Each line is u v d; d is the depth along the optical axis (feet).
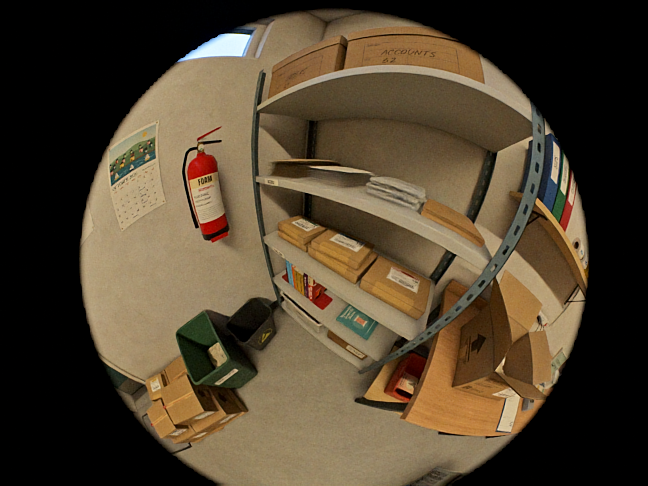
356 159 2.190
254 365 3.039
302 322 3.974
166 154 0.667
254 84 0.889
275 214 3.066
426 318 1.662
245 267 3.024
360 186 1.582
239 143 1.567
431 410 0.706
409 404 0.867
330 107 1.298
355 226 2.948
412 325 1.581
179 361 1.565
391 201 1.179
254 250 3.047
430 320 2.436
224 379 1.716
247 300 3.481
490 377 0.483
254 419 1.765
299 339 3.957
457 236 0.849
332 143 2.254
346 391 2.850
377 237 2.748
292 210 3.419
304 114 1.625
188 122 0.635
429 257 2.234
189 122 0.648
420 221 0.912
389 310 1.753
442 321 1.083
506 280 0.954
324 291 3.418
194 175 1.038
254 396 2.320
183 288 1.795
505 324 0.537
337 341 3.446
